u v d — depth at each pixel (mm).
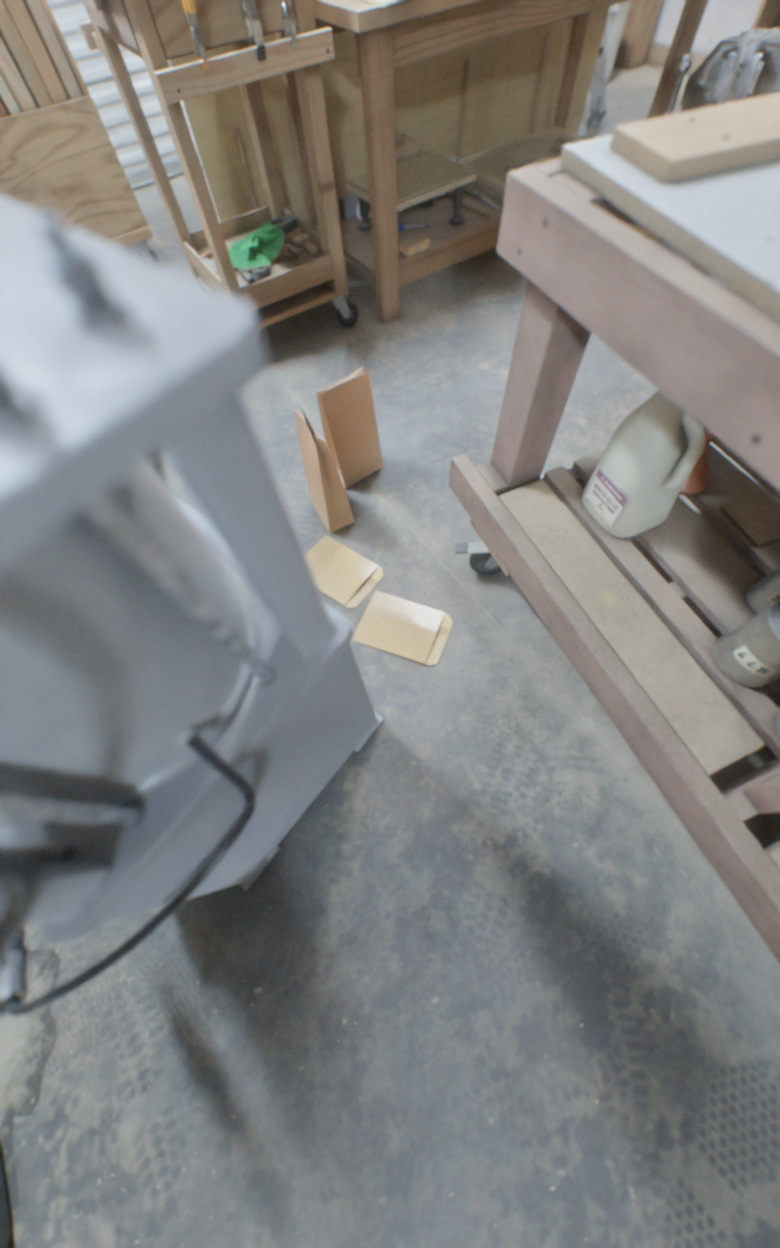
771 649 629
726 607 783
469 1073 700
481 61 1734
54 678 275
